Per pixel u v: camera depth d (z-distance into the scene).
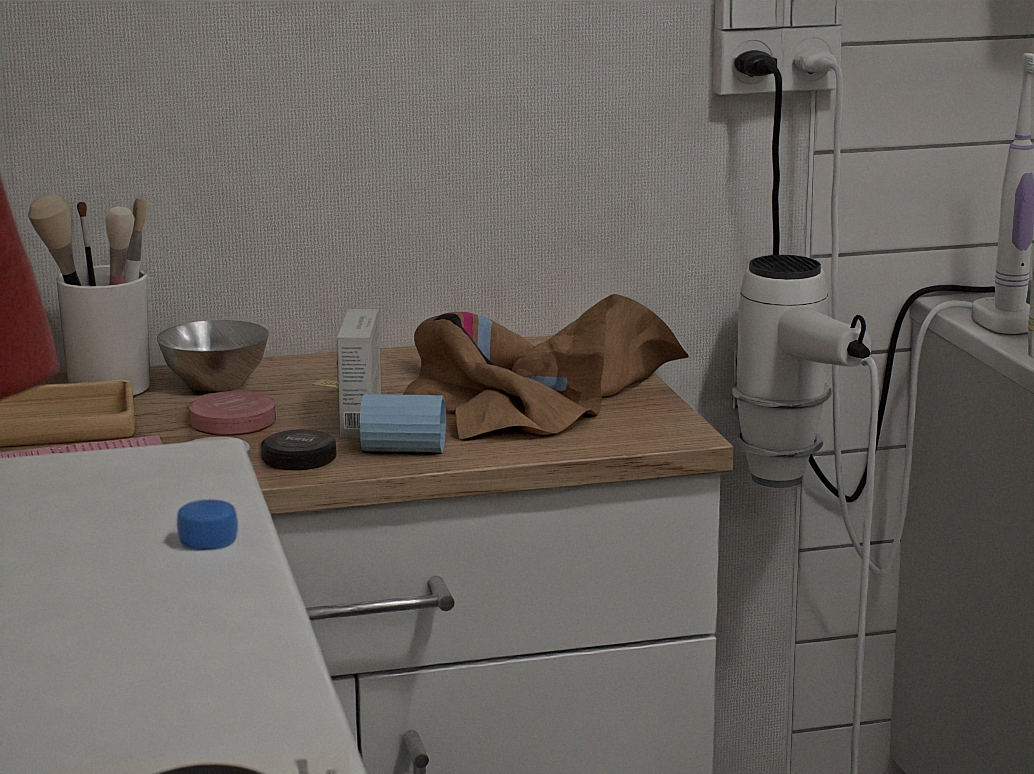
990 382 1.843
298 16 1.767
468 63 1.815
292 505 1.527
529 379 1.673
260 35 1.763
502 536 1.590
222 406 1.651
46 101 1.736
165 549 0.955
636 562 1.625
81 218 1.750
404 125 1.817
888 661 2.103
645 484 1.606
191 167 1.782
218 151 1.784
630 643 1.654
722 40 1.842
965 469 1.907
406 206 1.840
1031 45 1.939
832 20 1.860
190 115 1.769
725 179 1.907
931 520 1.989
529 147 1.851
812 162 1.920
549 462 1.569
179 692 0.811
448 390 1.712
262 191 1.804
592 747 1.665
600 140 1.866
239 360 1.719
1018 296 1.859
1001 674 1.868
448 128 1.828
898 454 2.034
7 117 1.732
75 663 0.837
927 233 1.970
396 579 1.579
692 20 1.854
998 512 1.848
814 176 1.924
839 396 1.999
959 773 1.973
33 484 1.040
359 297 1.854
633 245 1.904
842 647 2.084
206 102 1.769
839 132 1.823
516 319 1.897
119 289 1.695
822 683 2.091
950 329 1.905
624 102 1.861
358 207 1.829
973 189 1.968
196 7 1.743
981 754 1.922
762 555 2.034
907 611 2.063
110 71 1.742
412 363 1.821
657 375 1.782
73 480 1.045
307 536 1.550
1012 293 1.857
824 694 2.096
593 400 1.685
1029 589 1.801
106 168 1.765
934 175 1.954
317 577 1.562
